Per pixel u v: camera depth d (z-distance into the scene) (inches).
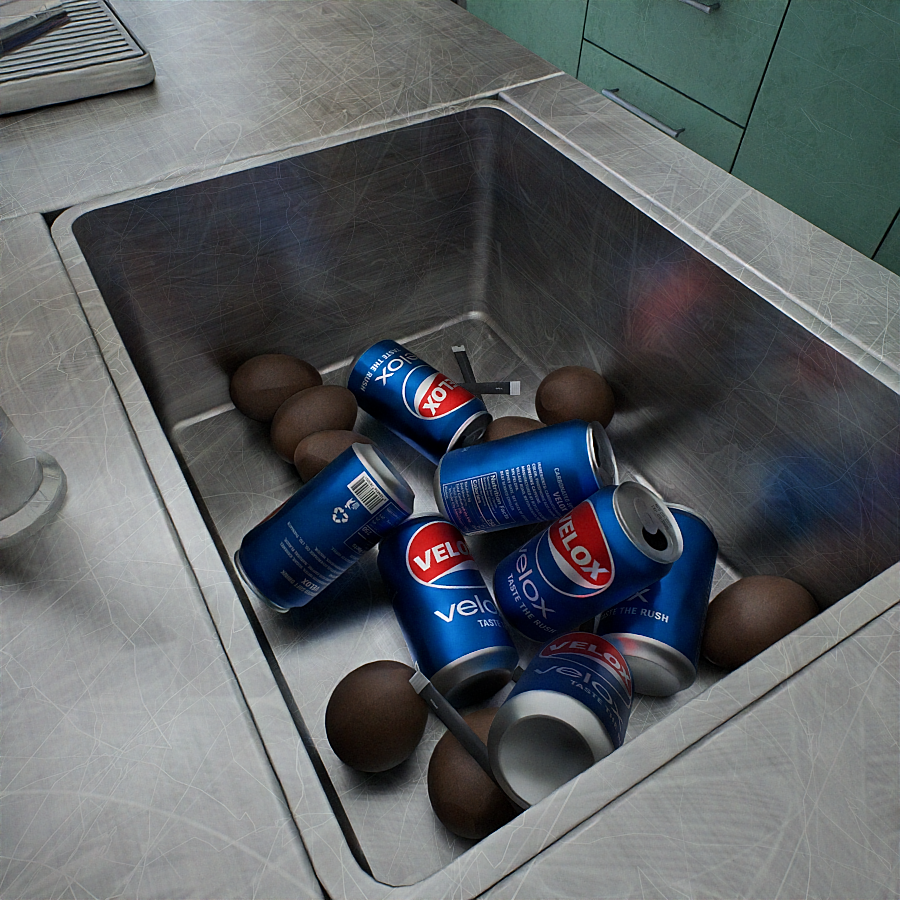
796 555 18.34
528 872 8.73
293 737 9.77
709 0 62.06
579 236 20.98
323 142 20.45
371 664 16.33
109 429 13.31
